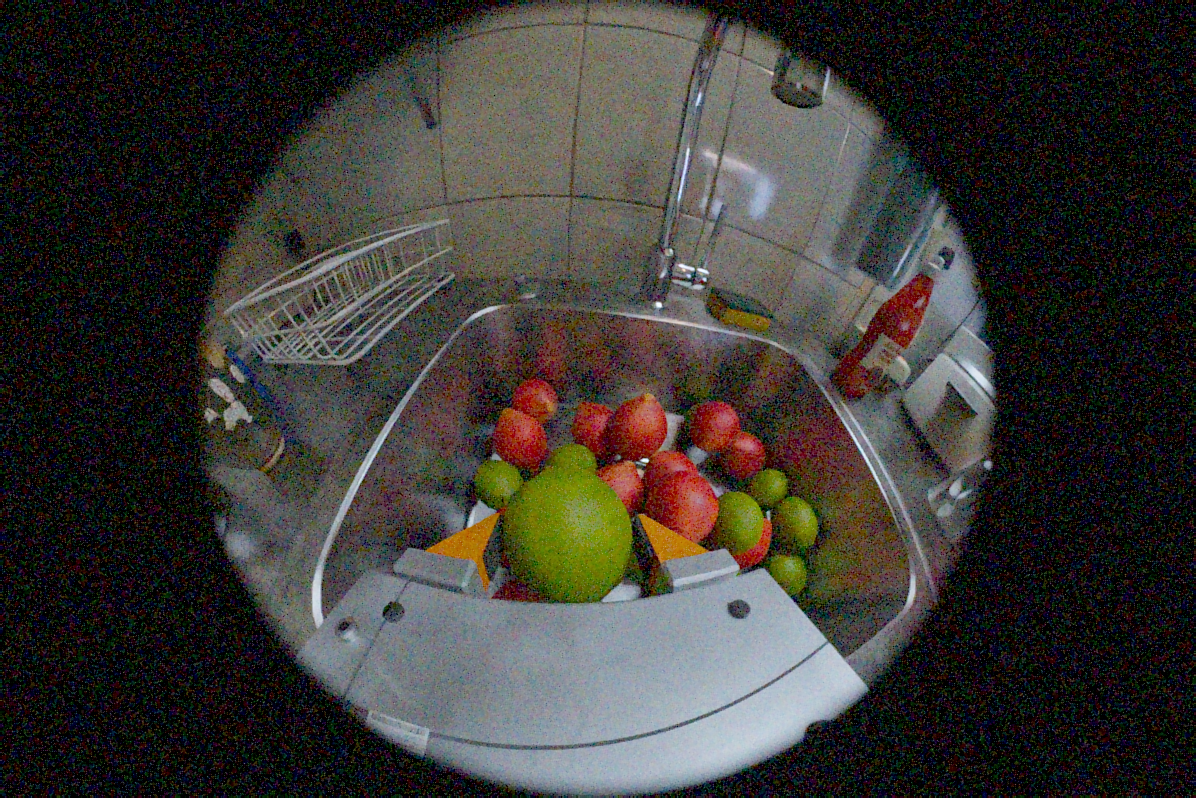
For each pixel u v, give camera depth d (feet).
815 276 0.954
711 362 1.044
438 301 0.914
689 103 0.390
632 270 1.110
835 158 0.462
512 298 0.899
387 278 1.084
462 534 0.251
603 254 1.055
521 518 0.264
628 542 0.288
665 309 0.974
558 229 0.966
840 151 0.427
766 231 0.851
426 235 0.929
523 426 0.867
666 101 0.497
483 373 0.946
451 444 0.715
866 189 0.495
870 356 0.589
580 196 0.848
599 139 0.650
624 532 0.287
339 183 0.574
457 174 0.722
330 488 0.298
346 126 0.359
